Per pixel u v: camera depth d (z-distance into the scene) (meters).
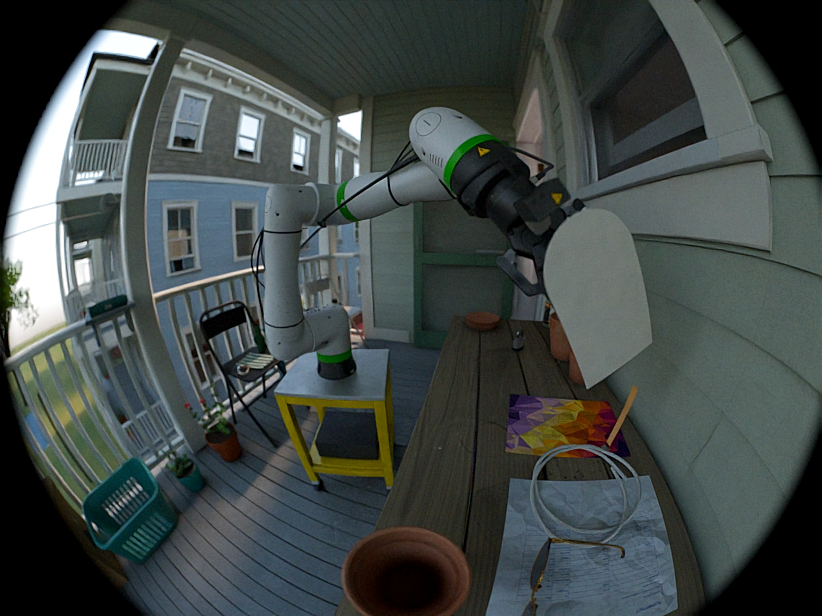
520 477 0.275
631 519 0.145
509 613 0.083
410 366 2.106
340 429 0.943
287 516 0.688
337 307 0.815
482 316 0.920
